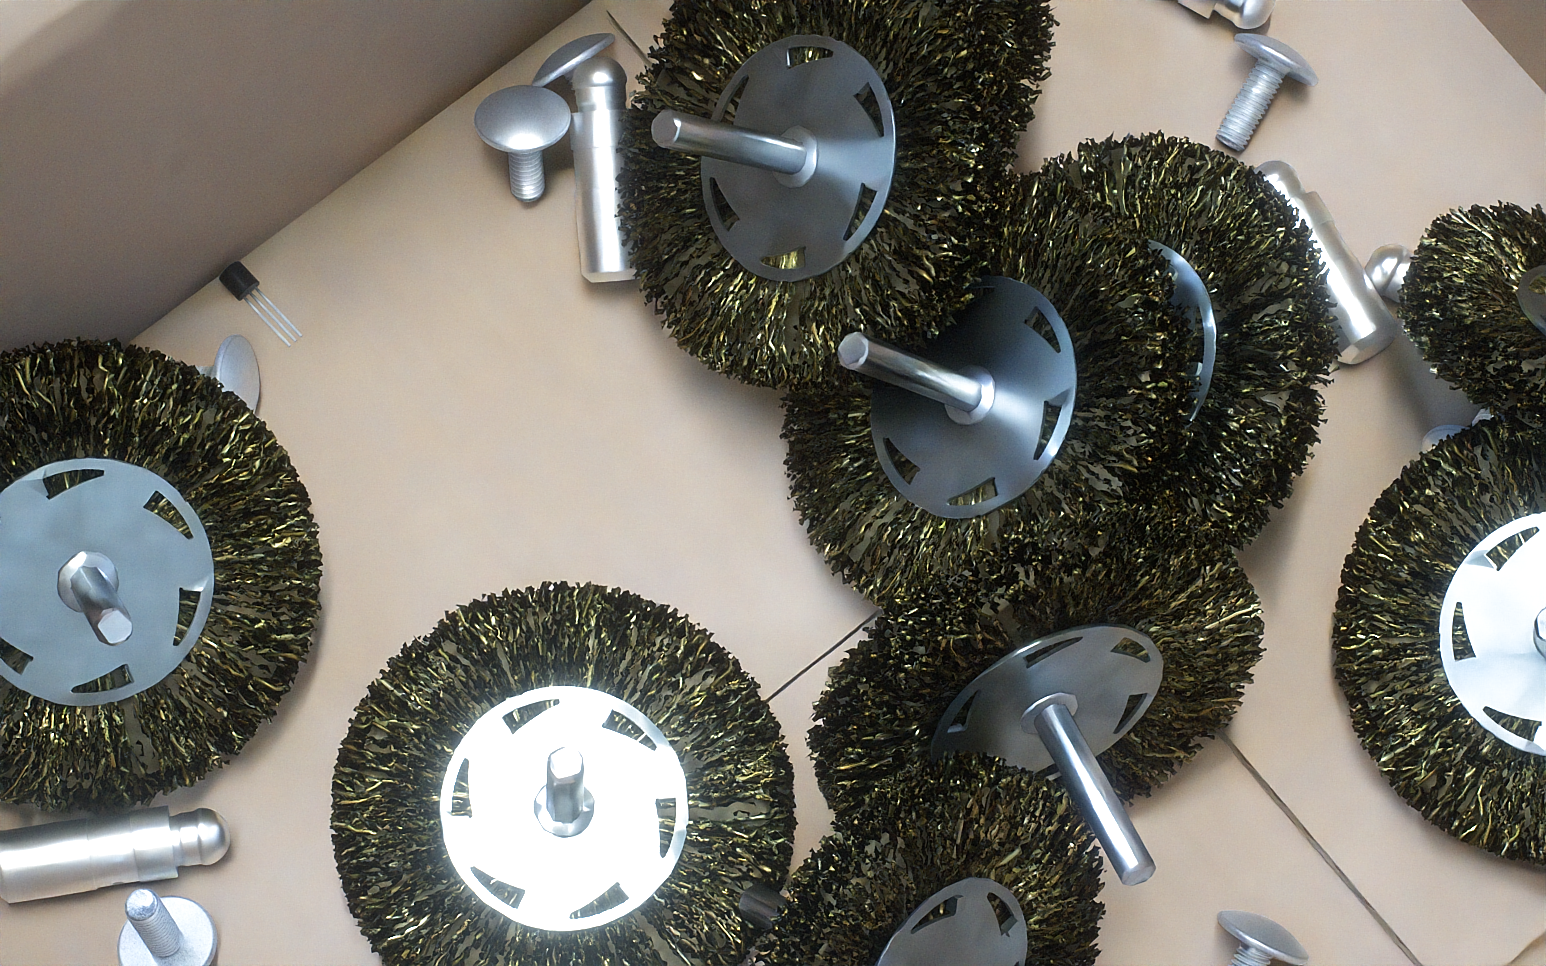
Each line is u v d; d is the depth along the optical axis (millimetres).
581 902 670
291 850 680
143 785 671
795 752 694
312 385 702
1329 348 664
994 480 672
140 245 672
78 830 667
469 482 699
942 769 637
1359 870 690
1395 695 686
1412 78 730
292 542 669
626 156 700
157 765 671
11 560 659
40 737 664
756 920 664
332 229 714
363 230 714
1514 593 683
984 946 647
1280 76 719
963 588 630
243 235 702
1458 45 732
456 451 700
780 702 696
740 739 679
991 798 634
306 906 677
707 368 711
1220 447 660
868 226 667
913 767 635
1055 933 660
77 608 662
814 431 695
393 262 713
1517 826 679
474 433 705
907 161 664
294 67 654
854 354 652
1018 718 656
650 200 695
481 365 709
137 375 658
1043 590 629
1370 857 691
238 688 672
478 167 719
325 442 699
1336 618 690
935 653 632
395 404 702
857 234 668
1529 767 681
